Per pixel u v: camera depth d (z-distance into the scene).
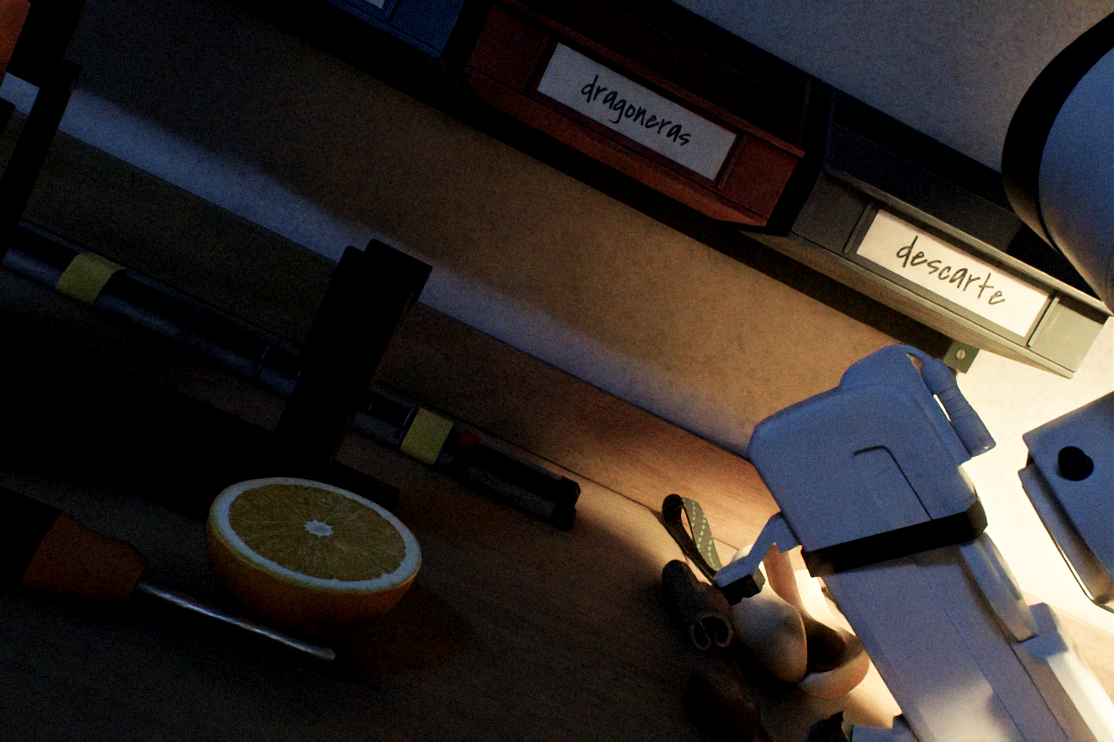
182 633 0.342
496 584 0.511
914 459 0.425
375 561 0.365
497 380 0.796
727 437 0.833
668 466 0.814
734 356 0.822
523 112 0.663
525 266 0.802
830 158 0.774
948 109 0.797
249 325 0.772
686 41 0.767
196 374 0.604
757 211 0.618
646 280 0.808
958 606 0.430
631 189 0.784
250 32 0.763
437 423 0.650
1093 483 0.388
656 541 0.735
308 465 0.448
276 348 0.642
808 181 0.632
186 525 0.416
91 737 0.277
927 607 0.431
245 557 0.337
